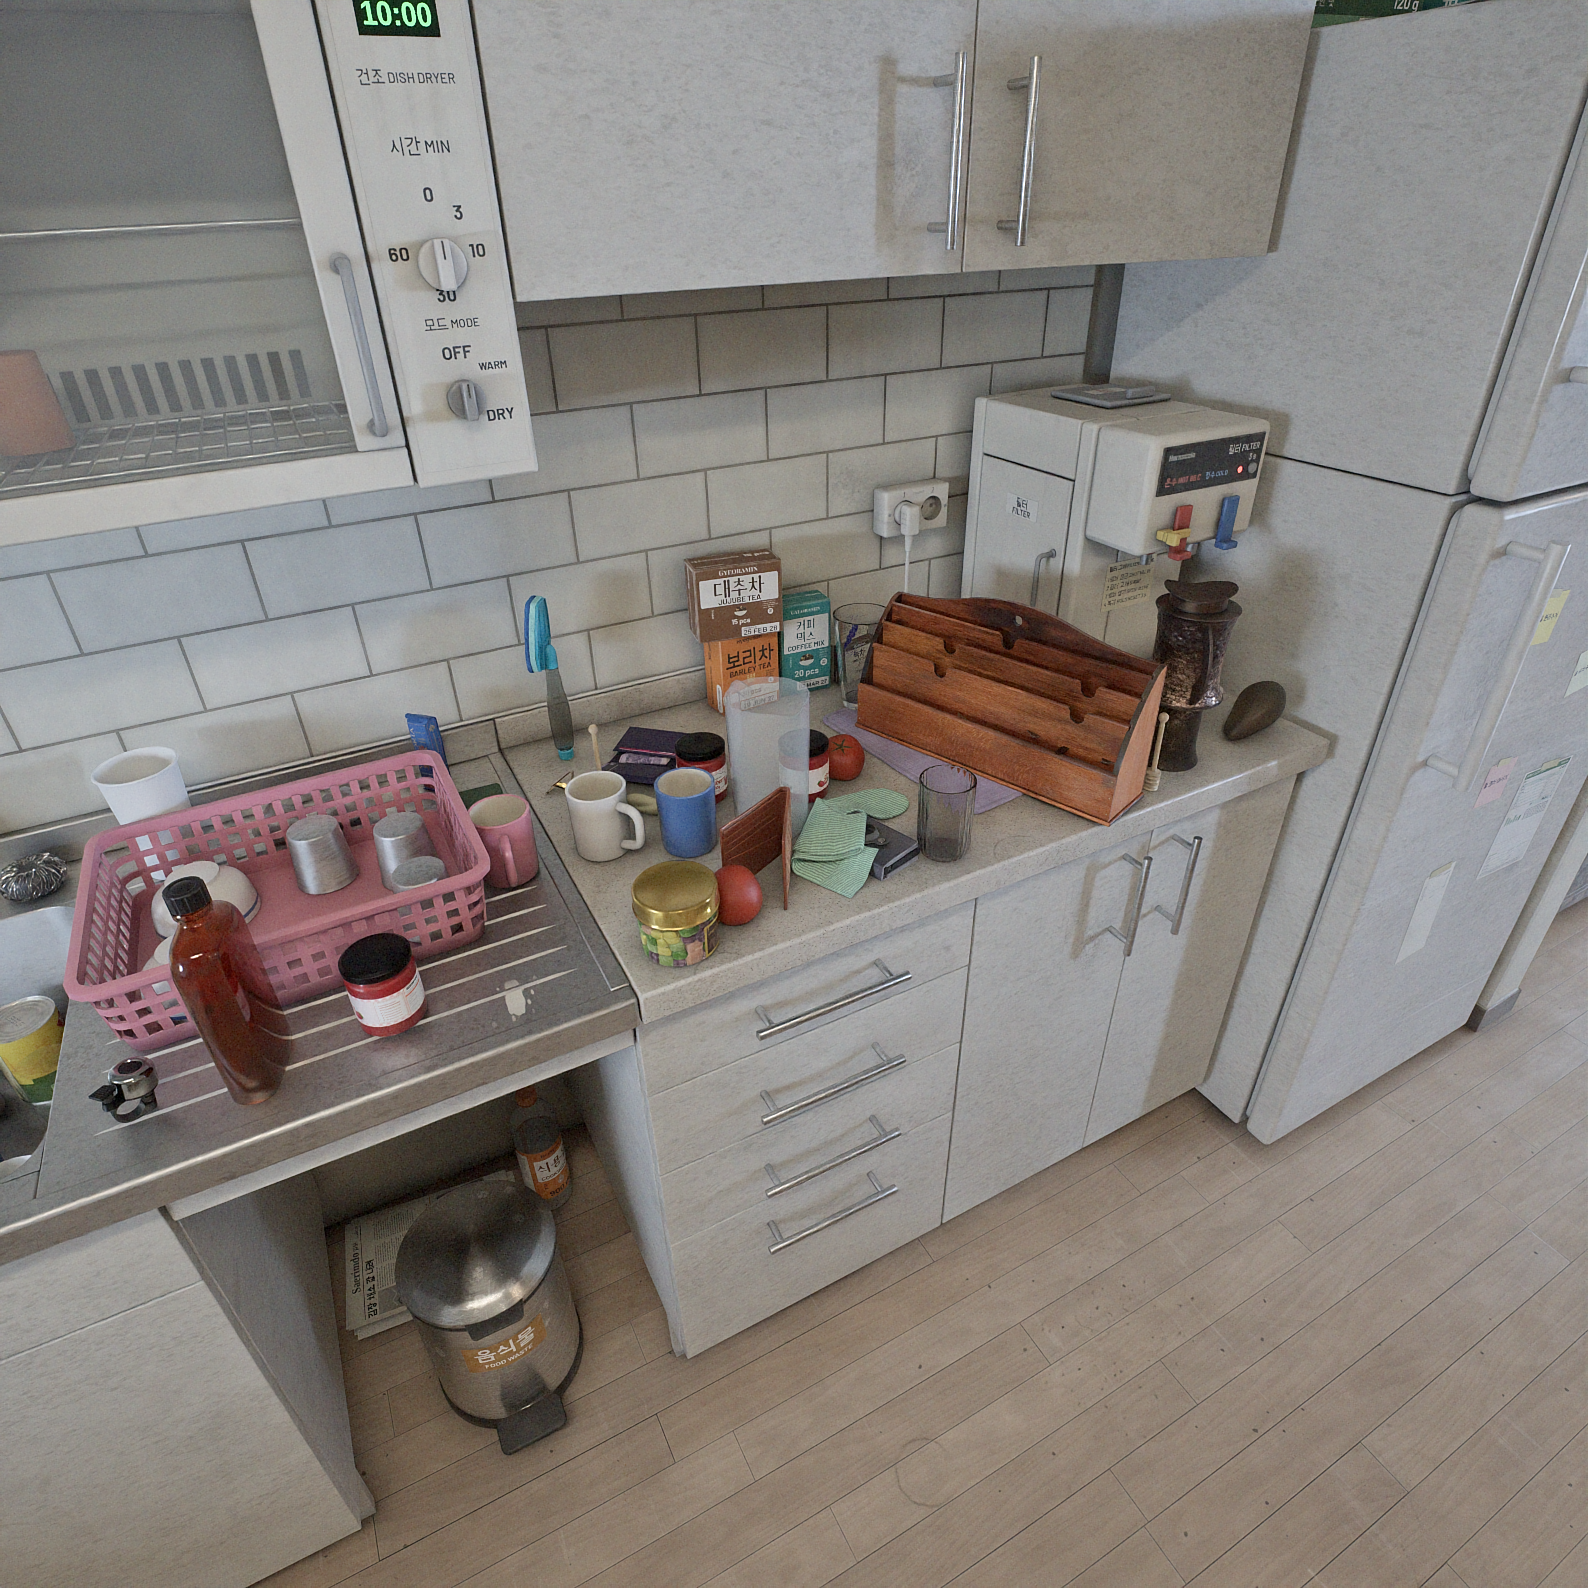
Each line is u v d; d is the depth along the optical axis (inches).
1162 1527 49.09
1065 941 51.67
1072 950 52.42
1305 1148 68.72
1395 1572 46.94
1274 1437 52.55
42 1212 29.33
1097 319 60.75
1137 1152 68.93
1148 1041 61.93
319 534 45.00
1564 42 36.34
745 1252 51.07
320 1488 43.64
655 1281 56.39
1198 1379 55.37
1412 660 48.71
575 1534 49.59
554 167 32.03
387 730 50.96
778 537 56.74
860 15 34.25
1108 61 39.53
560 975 38.29
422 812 47.44
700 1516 50.19
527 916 41.55
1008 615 48.93
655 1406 55.01
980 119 38.15
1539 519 44.83
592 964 38.80
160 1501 39.16
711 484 53.19
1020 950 50.02
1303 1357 56.20
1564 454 43.24
